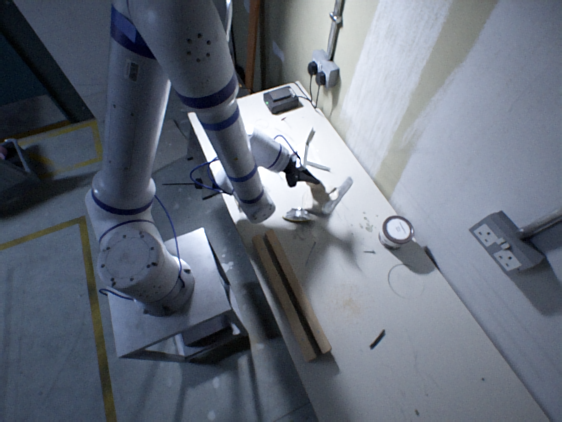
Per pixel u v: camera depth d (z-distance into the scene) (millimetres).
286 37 1504
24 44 1886
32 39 1882
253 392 1531
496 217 728
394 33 854
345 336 928
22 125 2254
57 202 2083
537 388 841
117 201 743
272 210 926
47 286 1793
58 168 2228
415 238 1115
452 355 903
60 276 1824
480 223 761
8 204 2073
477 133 728
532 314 770
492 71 643
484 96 679
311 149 1296
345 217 1135
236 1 2003
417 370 883
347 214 1142
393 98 954
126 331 909
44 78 2090
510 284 799
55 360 1598
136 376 1563
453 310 968
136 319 927
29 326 1681
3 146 2133
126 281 700
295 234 1099
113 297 959
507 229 712
